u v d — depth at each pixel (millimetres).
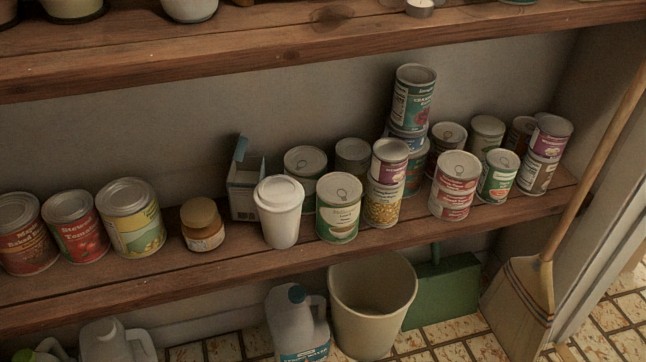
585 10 723
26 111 812
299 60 642
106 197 892
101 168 928
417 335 1409
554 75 1106
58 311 850
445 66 999
